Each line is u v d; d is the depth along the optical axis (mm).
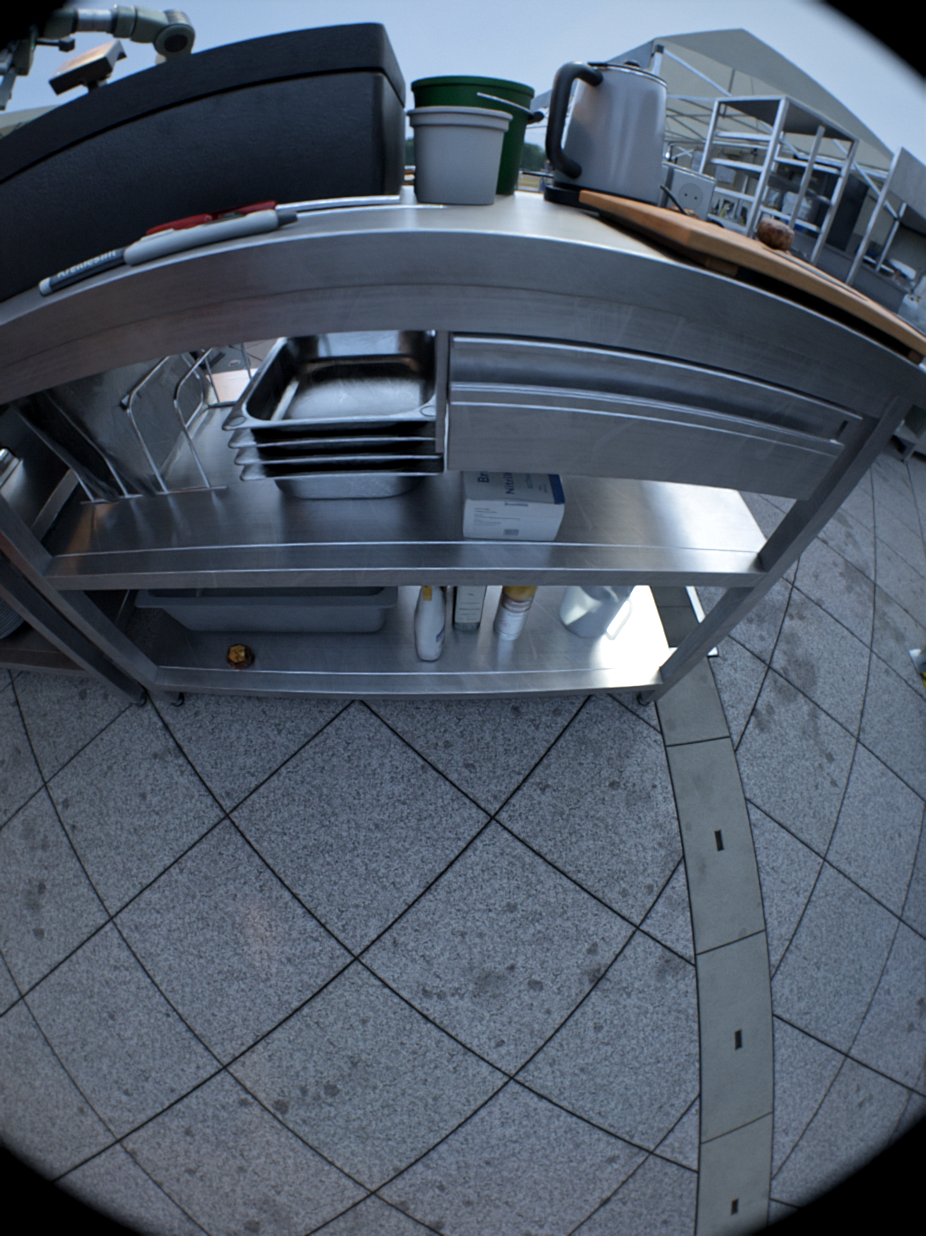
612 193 390
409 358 661
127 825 739
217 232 216
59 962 519
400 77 307
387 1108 458
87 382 443
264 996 577
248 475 509
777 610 1146
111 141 197
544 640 902
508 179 447
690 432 348
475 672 856
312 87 206
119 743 845
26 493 599
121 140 200
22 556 444
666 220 226
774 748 895
